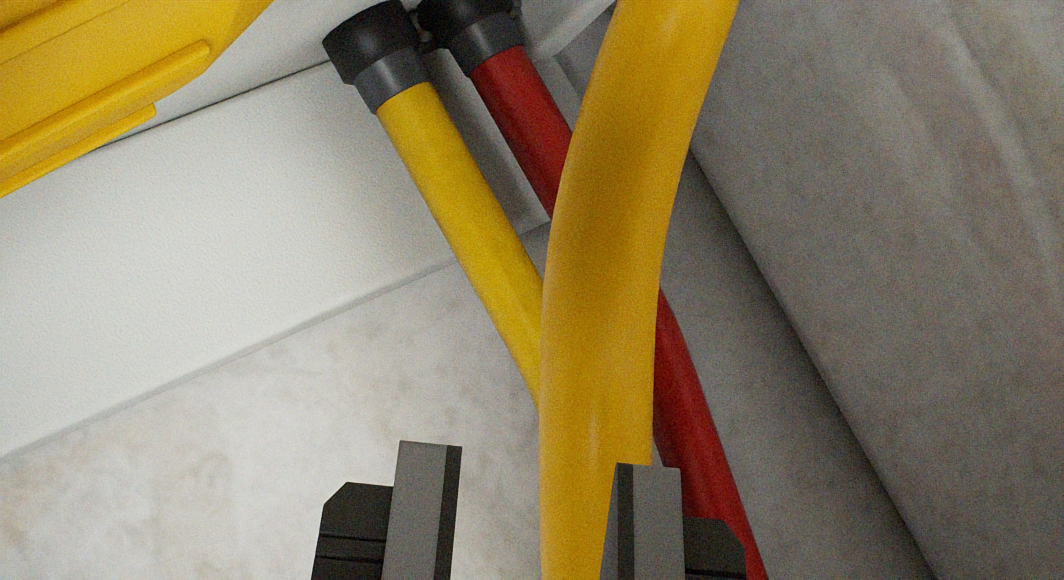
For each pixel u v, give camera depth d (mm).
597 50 792
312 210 708
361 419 711
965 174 708
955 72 698
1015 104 687
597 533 612
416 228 721
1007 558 744
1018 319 711
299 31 687
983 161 701
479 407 729
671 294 772
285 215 704
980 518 747
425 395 722
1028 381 716
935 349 738
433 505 286
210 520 680
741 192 774
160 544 672
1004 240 705
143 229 683
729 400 768
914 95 712
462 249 699
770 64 748
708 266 781
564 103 759
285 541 688
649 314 612
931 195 719
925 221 724
